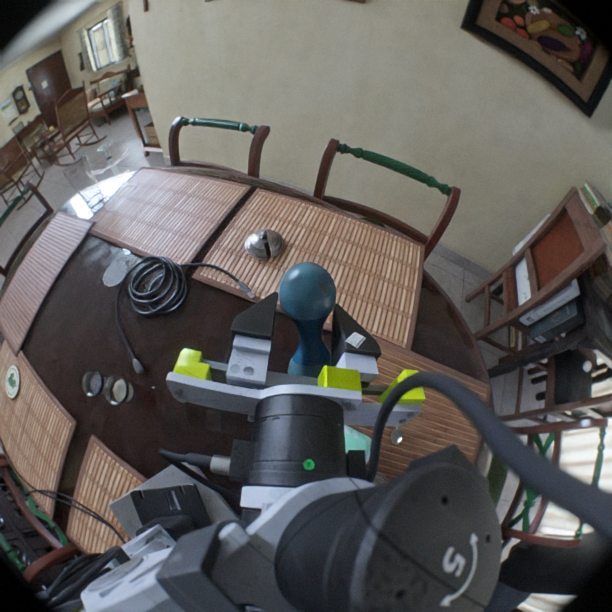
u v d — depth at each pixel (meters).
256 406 0.135
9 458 0.204
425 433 0.365
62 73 1.680
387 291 0.482
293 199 0.577
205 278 0.463
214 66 0.918
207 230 0.516
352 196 1.482
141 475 0.292
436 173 1.087
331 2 0.486
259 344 0.147
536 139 0.615
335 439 0.113
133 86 2.380
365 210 0.715
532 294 0.767
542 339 0.774
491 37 0.337
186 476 0.292
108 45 1.548
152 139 1.724
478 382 0.410
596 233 0.402
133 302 0.424
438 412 0.382
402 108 0.870
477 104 0.667
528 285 0.850
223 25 0.663
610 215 0.441
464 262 1.482
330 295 0.178
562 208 0.602
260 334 0.148
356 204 0.718
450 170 1.029
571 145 0.498
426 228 1.428
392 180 1.257
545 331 0.730
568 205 0.560
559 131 0.496
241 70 0.926
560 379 0.720
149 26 0.613
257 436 0.115
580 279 0.581
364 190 1.403
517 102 0.538
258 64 0.876
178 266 0.455
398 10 0.437
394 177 1.234
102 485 0.265
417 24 0.468
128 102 1.296
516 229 1.067
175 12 0.550
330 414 0.121
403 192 1.291
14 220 1.506
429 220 1.366
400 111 0.888
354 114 1.001
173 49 0.805
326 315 0.184
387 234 0.552
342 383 0.133
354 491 0.060
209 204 0.553
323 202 0.600
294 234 0.526
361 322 0.448
